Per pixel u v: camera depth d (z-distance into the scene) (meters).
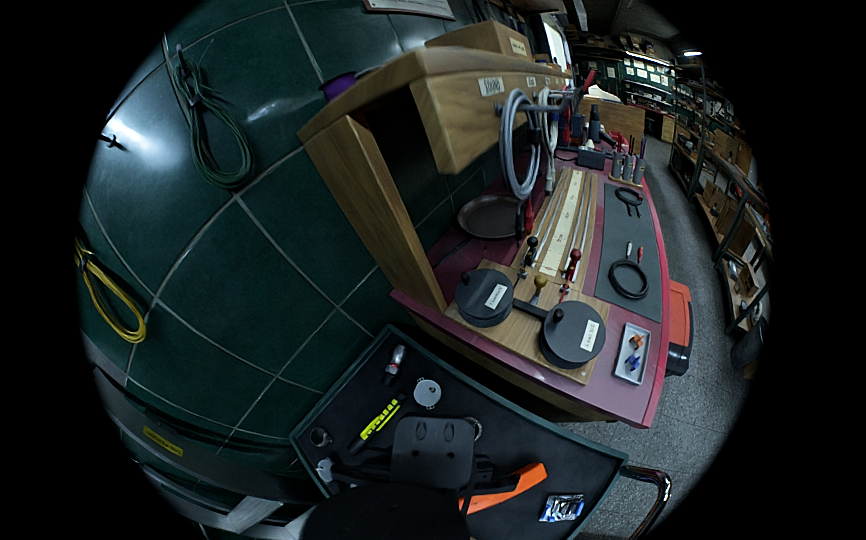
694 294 0.601
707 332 0.395
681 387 0.376
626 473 0.090
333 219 0.316
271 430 0.299
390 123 0.323
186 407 0.139
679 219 0.984
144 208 0.079
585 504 0.099
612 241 0.350
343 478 0.107
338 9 0.133
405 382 0.380
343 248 0.349
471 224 0.537
